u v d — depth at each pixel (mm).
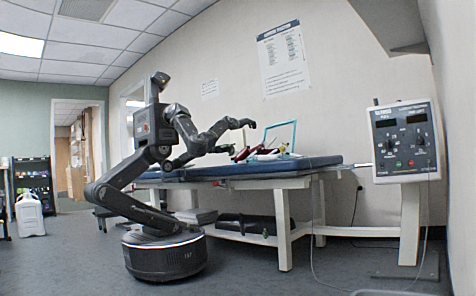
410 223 1049
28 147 3550
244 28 2340
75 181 5986
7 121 3286
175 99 3130
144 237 1374
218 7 2581
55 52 2911
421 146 923
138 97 4844
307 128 1951
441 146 1271
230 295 1124
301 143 1991
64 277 1222
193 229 1487
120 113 4381
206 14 2718
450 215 841
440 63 576
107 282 1240
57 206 3862
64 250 1767
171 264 1258
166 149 1445
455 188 606
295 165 1214
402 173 988
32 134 3620
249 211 2371
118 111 4408
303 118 1971
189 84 2932
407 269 1000
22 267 1309
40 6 1955
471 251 338
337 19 1707
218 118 2613
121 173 1250
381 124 1050
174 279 1342
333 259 1417
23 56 2744
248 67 2326
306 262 1444
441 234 1250
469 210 347
